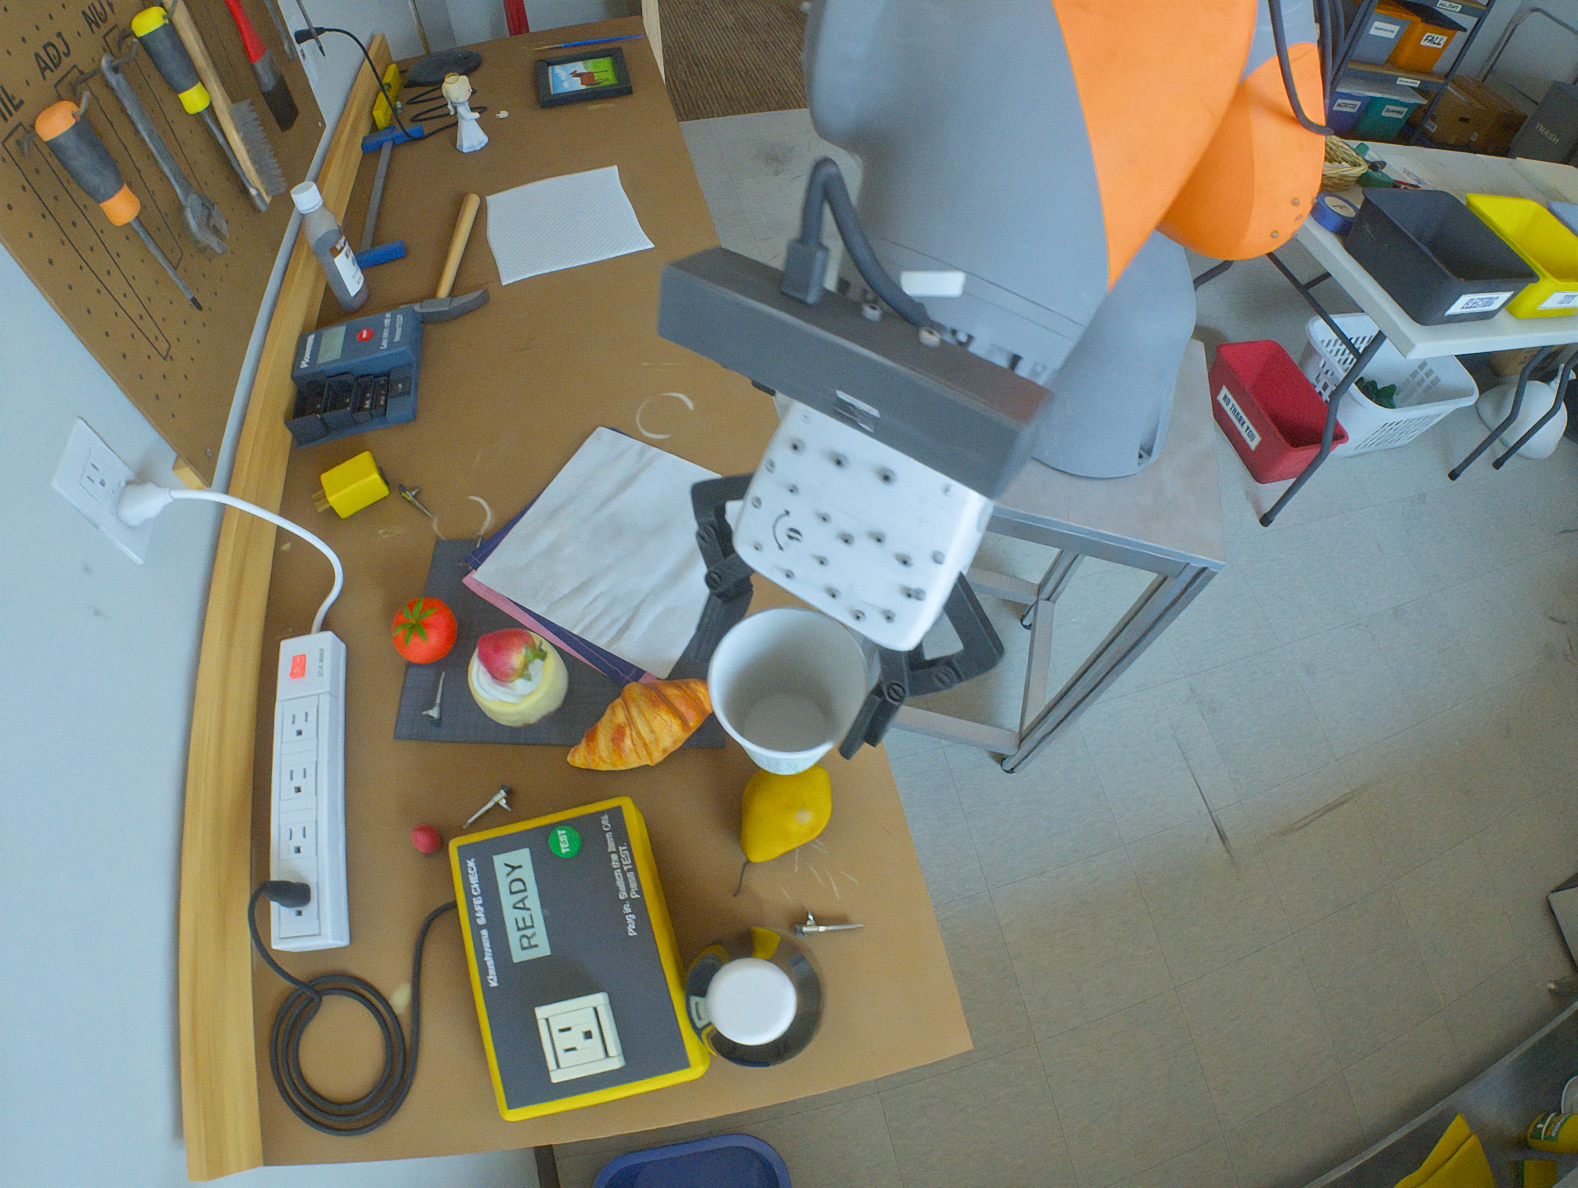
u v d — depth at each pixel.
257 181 0.706
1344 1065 1.137
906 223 0.247
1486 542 1.774
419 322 0.843
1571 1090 0.887
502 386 0.805
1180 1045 1.192
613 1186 1.015
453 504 0.723
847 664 0.402
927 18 0.209
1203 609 1.671
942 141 0.227
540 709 0.590
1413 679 1.561
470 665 0.592
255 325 0.775
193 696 0.565
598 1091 0.417
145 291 0.529
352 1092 0.455
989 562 1.739
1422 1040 1.140
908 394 0.203
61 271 0.421
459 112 1.033
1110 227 0.233
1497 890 1.280
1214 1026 1.204
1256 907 1.317
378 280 0.917
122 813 0.442
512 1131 0.448
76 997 0.347
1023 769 1.441
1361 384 1.960
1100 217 0.229
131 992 0.396
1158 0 0.186
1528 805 1.374
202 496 0.521
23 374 0.403
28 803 0.356
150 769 0.486
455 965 0.508
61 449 0.440
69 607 0.430
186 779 0.529
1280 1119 1.100
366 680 0.627
